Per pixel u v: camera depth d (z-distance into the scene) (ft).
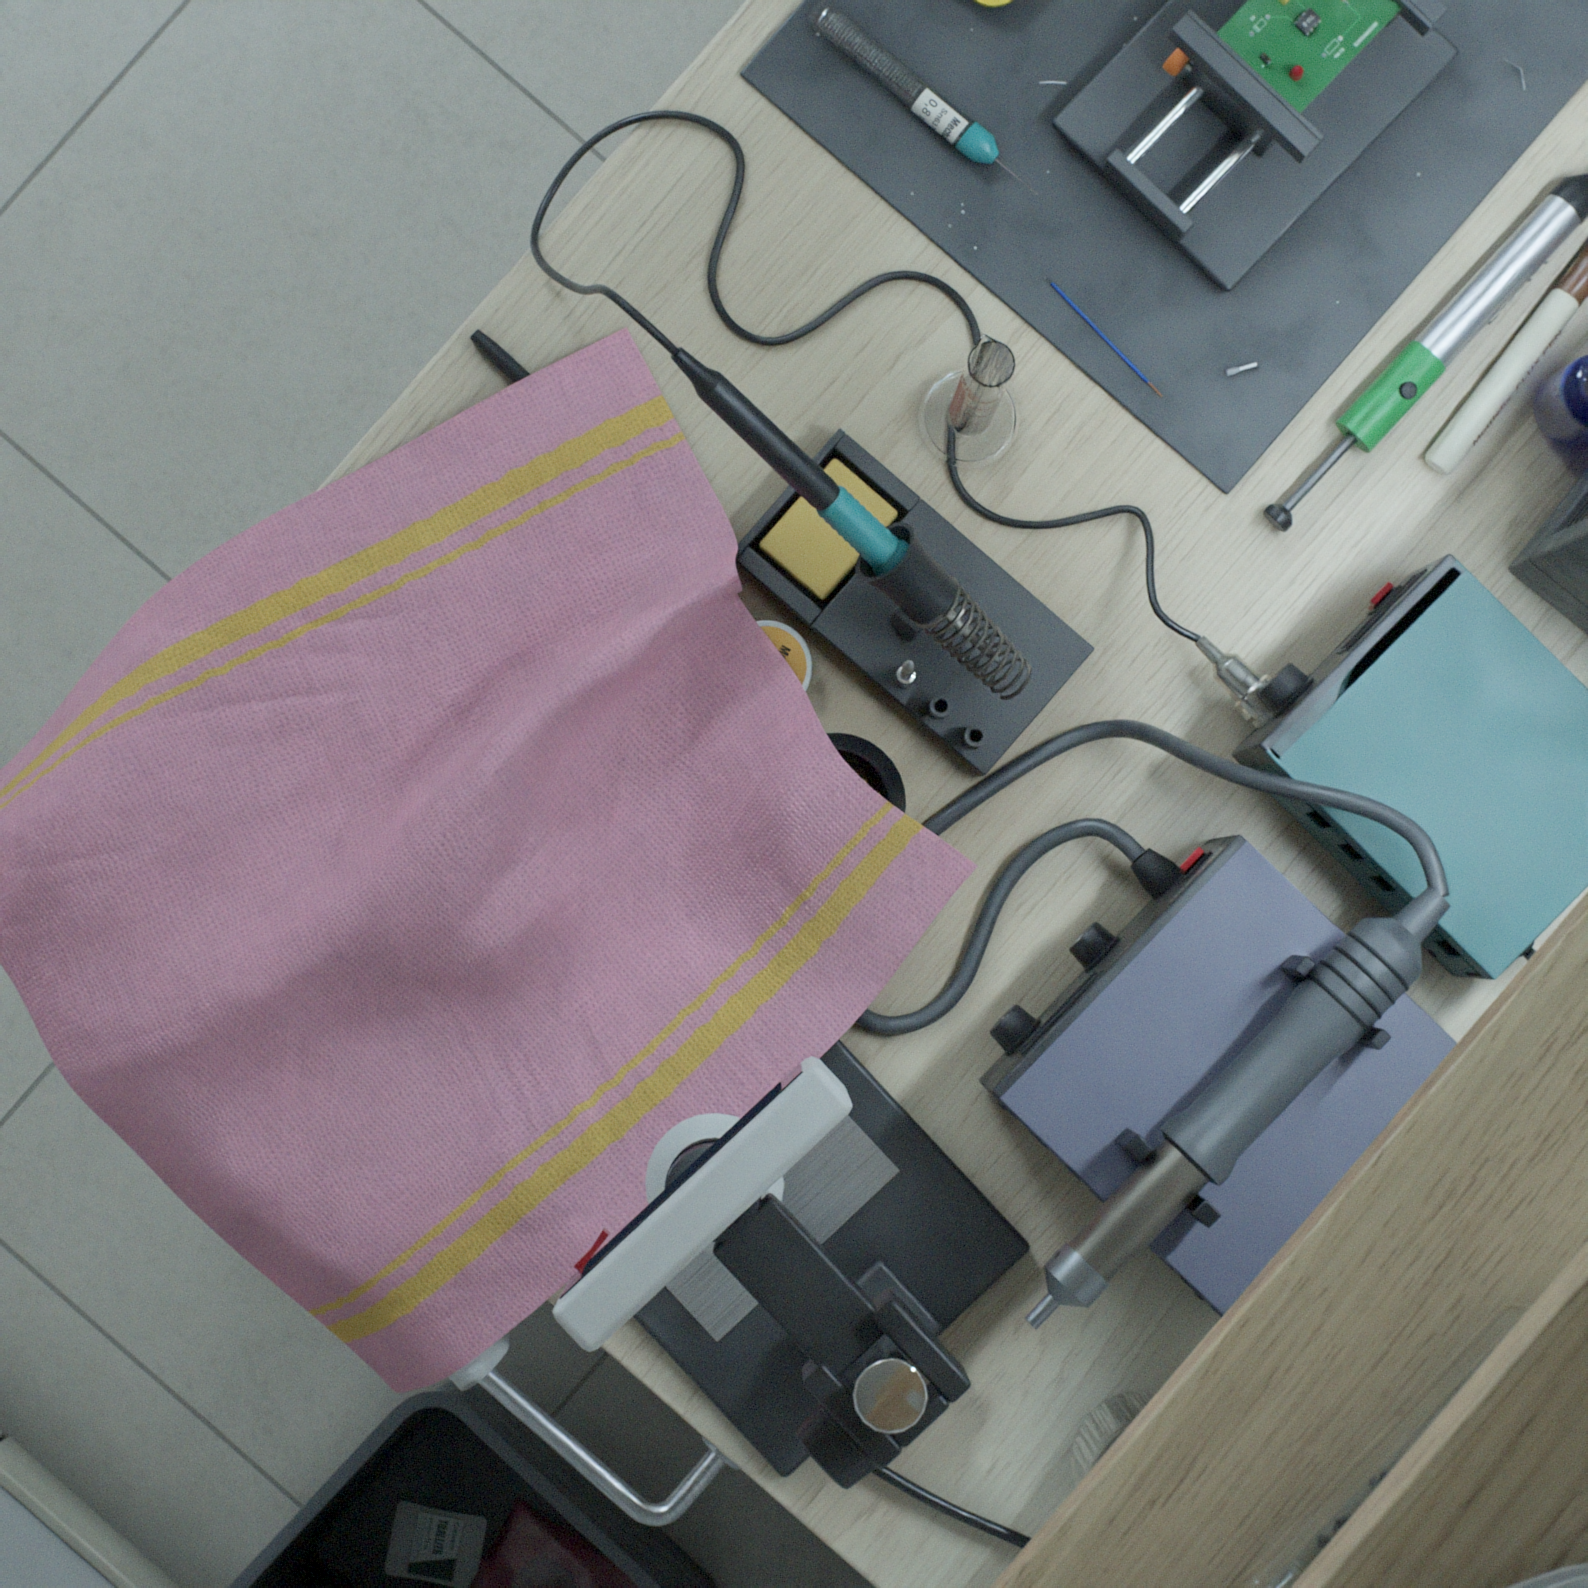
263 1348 7.559
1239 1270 4.791
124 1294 7.563
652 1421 7.554
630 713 5.107
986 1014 5.131
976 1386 5.111
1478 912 4.826
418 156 7.656
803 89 5.172
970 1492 5.105
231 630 5.138
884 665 5.091
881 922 5.046
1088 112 5.132
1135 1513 3.313
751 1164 4.144
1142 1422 3.324
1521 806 4.832
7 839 5.158
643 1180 5.070
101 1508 7.546
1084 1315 5.115
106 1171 7.572
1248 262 5.124
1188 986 4.806
